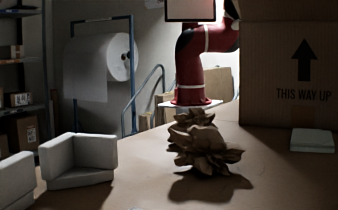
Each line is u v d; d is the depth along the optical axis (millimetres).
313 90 668
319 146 542
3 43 3139
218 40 1607
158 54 2899
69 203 383
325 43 643
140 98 3062
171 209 371
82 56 2701
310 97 671
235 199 390
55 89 3575
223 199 392
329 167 470
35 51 3468
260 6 682
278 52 694
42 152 402
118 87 3188
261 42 709
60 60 3602
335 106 648
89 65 2666
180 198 399
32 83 3467
